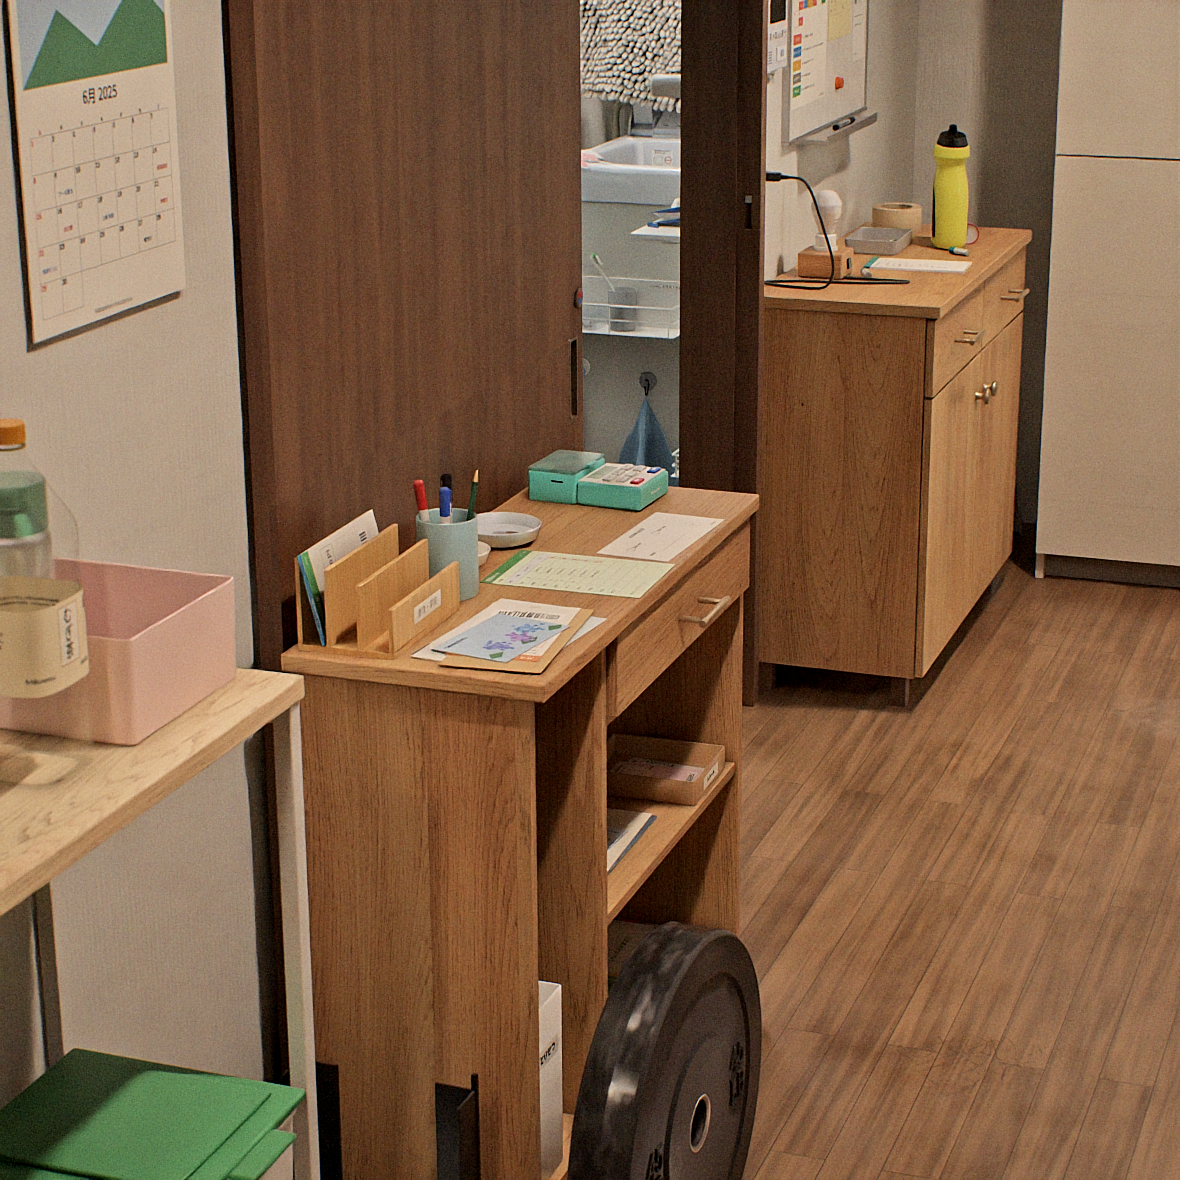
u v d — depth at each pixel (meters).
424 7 3.122
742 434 4.723
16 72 2.349
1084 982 3.740
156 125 2.600
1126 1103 3.393
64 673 2.100
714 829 3.666
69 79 2.436
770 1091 3.431
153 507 2.691
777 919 3.956
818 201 4.830
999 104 5.834
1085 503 5.566
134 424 2.636
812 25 4.933
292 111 2.814
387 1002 2.965
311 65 2.847
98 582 2.398
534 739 2.808
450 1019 2.941
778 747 4.671
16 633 2.064
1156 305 5.385
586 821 3.072
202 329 2.754
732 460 4.740
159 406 2.682
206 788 2.871
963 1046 3.551
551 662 2.834
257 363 2.829
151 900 2.774
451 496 3.073
